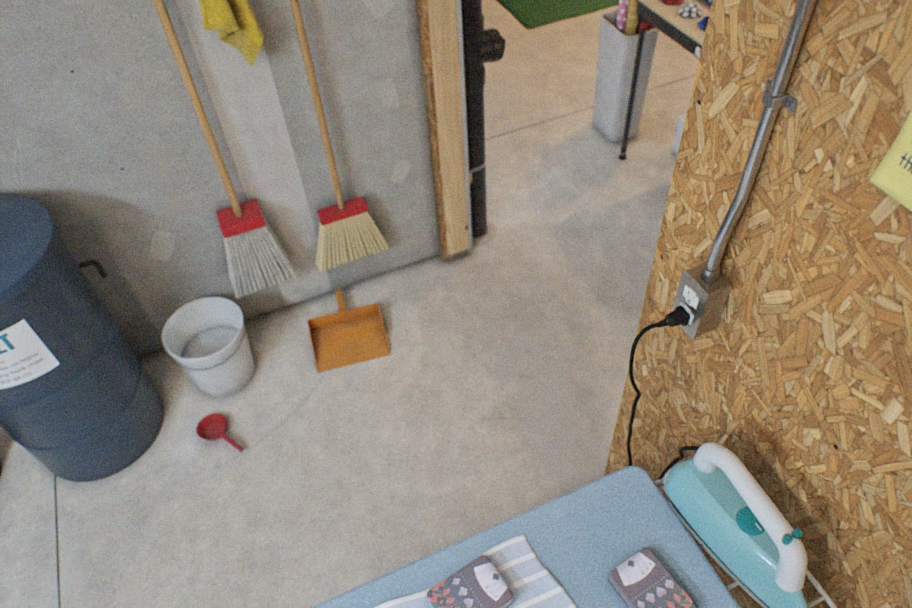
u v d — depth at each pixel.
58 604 1.897
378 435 2.192
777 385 0.999
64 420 1.905
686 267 1.118
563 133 3.204
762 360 1.012
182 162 2.006
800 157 0.815
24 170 1.840
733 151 0.921
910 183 0.686
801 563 0.895
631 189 2.913
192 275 2.297
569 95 3.410
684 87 3.398
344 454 2.154
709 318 1.062
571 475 2.063
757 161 0.868
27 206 1.759
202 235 2.205
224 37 1.778
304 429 2.223
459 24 2.003
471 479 2.073
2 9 1.572
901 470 0.830
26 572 1.962
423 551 1.936
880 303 0.776
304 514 2.030
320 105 1.983
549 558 1.020
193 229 2.176
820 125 0.772
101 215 2.018
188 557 1.963
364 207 2.287
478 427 2.190
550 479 2.058
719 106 0.917
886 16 0.657
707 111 0.943
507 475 2.075
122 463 2.142
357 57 2.000
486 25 3.931
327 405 2.279
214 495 2.087
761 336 0.996
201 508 2.061
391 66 2.064
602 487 1.090
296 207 2.276
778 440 1.041
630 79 2.888
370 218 2.340
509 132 3.237
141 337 2.391
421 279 2.635
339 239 2.345
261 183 2.160
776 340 0.967
